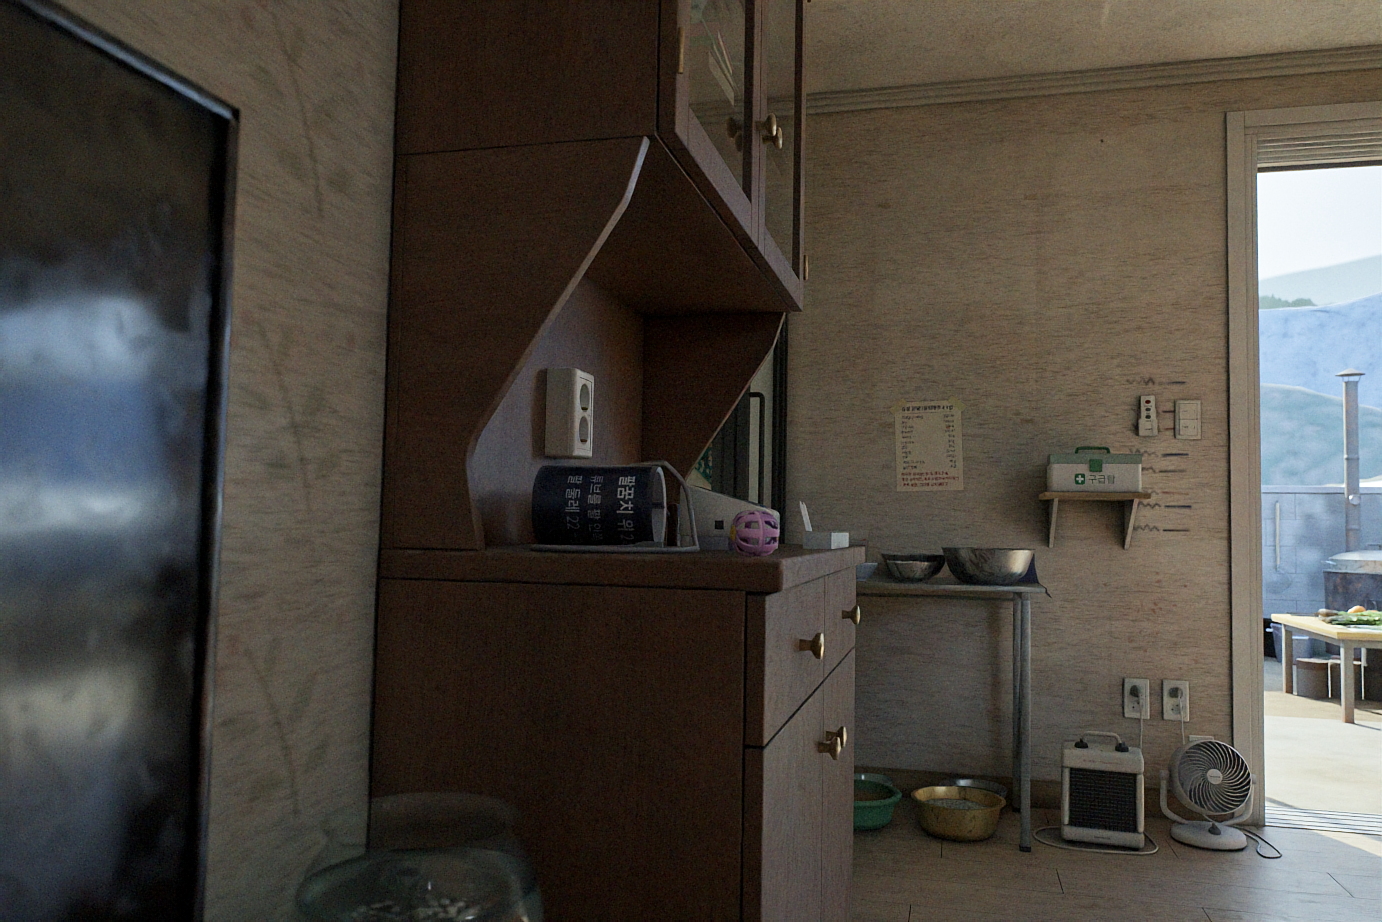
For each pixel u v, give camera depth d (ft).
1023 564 9.236
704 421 5.848
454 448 3.291
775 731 3.161
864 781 10.047
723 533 4.023
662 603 3.073
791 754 3.470
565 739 3.123
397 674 3.275
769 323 5.789
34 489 1.438
